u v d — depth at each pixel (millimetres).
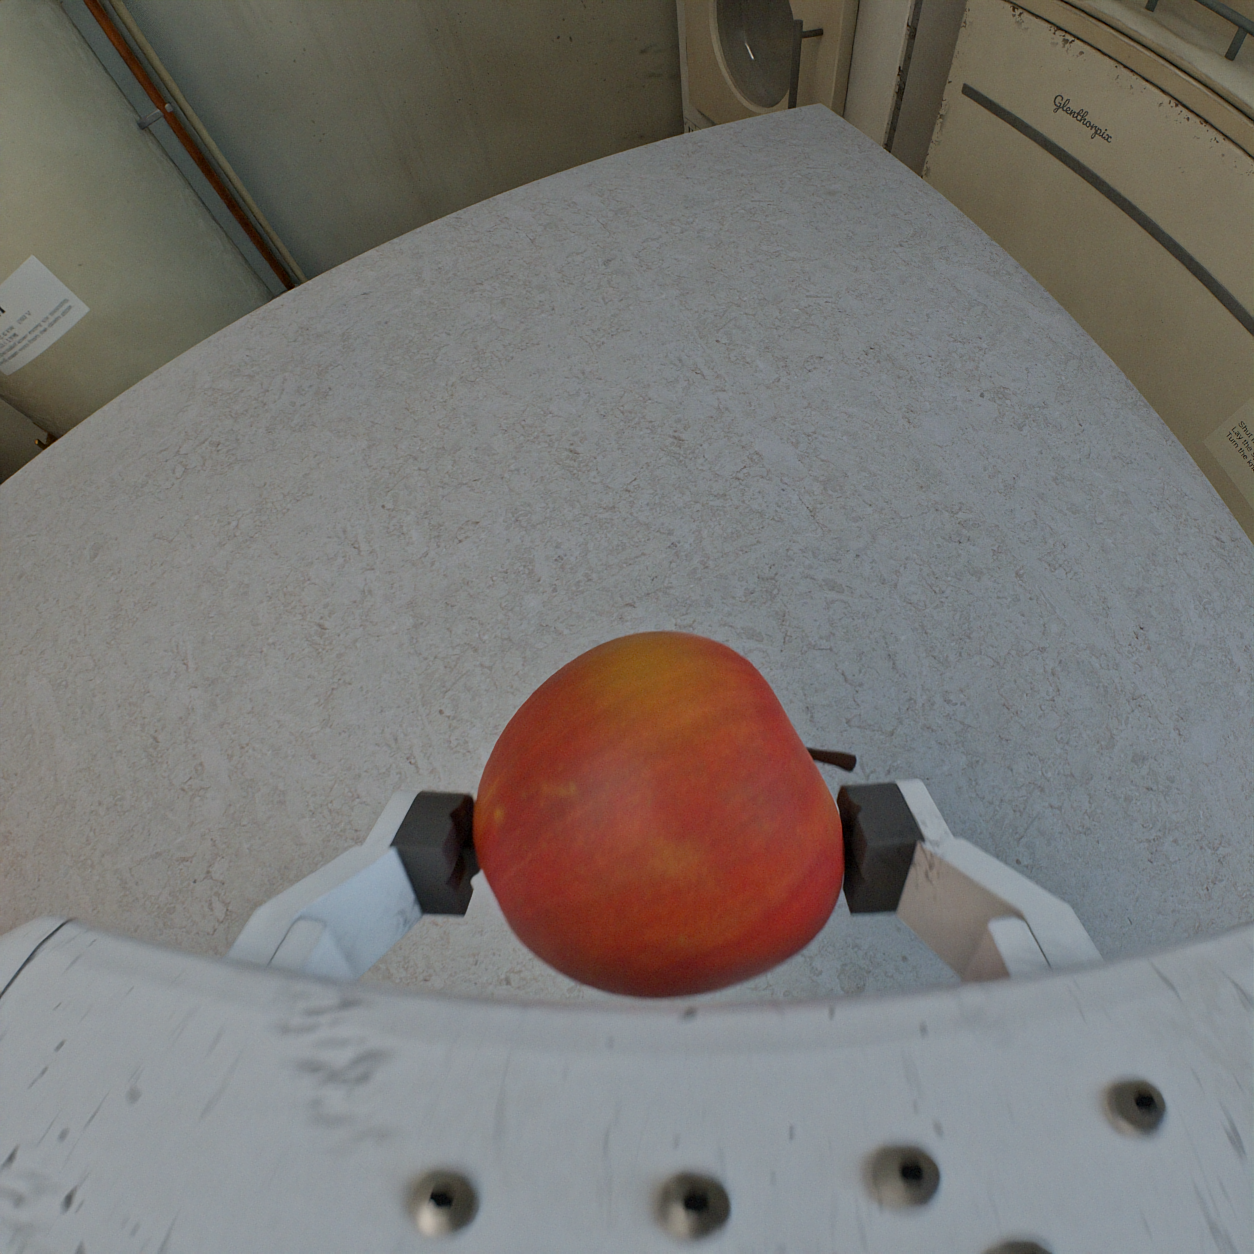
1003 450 346
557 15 777
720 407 381
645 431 382
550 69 867
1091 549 317
